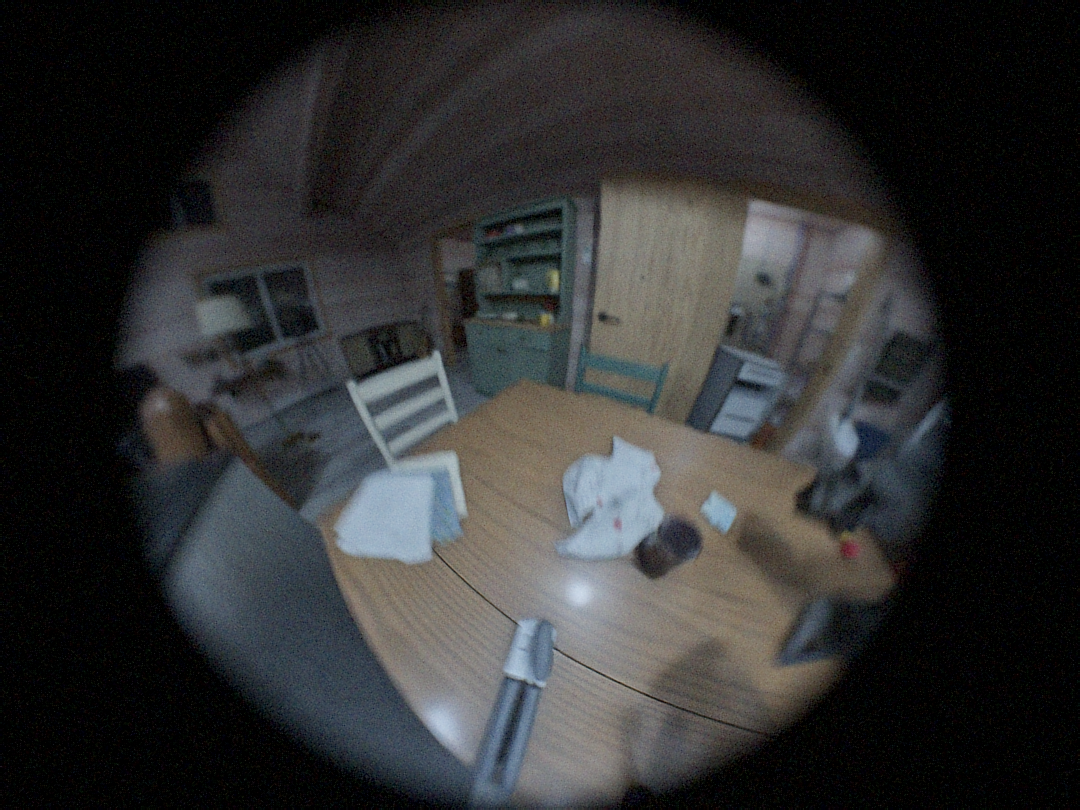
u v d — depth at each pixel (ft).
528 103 1.878
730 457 1.379
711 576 0.642
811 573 0.411
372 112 1.733
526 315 6.072
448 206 5.388
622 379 4.603
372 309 8.581
